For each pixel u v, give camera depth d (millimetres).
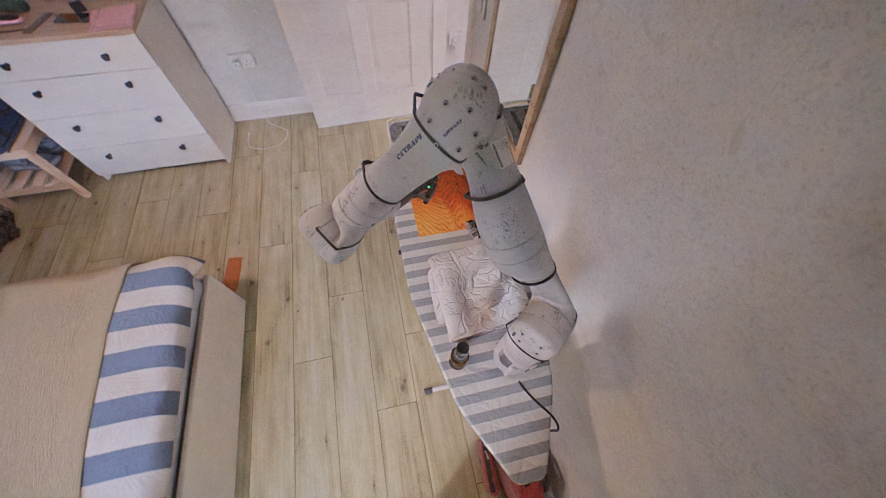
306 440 1536
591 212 757
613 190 671
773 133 385
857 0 303
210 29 2015
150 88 1794
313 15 1886
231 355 1604
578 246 835
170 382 1191
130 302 1285
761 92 389
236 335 1684
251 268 1951
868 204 319
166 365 1200
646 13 522
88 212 2114
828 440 386
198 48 2087
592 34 650
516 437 789
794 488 432
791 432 423
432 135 381
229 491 1400
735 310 467
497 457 769
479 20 1219
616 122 629
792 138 368
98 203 2149
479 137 375
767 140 392
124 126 1941
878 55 296
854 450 364
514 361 742
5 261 1937
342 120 2512
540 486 1164
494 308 922
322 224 551
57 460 1028
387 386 1656
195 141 2122
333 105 2388
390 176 437
